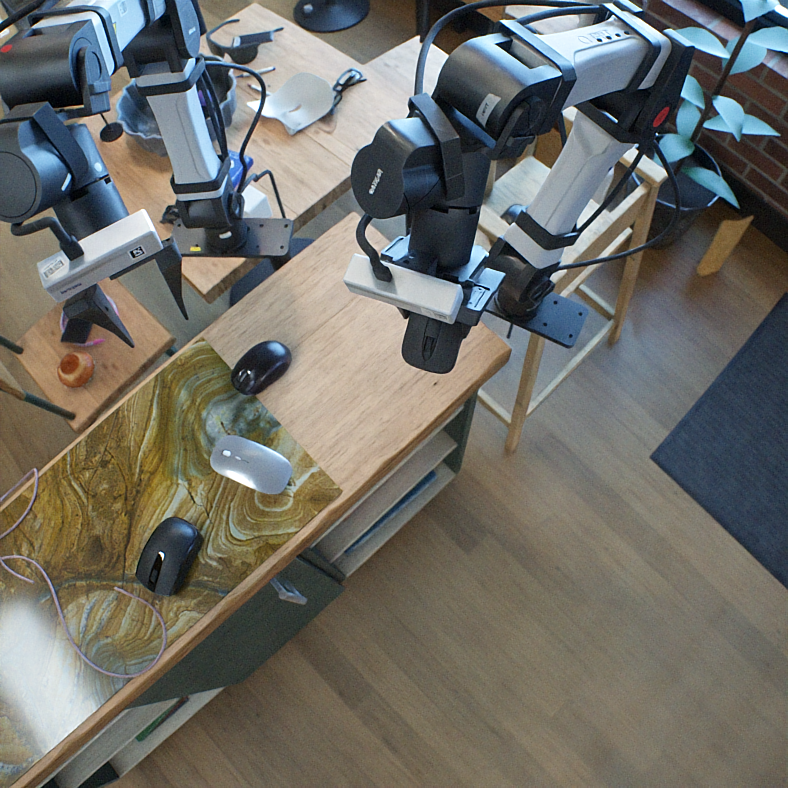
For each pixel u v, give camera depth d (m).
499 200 1.407
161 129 0.736
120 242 0.431
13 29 2.385
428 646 1.582
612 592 1.609
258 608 1.004
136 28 0.556
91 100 0.449
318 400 0.880
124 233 0.434
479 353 0.897
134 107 1.266
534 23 1.811
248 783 1.464
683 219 1.778
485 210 1.169
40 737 0.718
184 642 0.765
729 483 1.694
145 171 1.260
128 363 1.411
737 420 1.761
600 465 1.739
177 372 0.903
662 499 1.694
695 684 1.504
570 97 0.499
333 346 0.910
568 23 1.809
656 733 1.465
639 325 1.894
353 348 0.907
